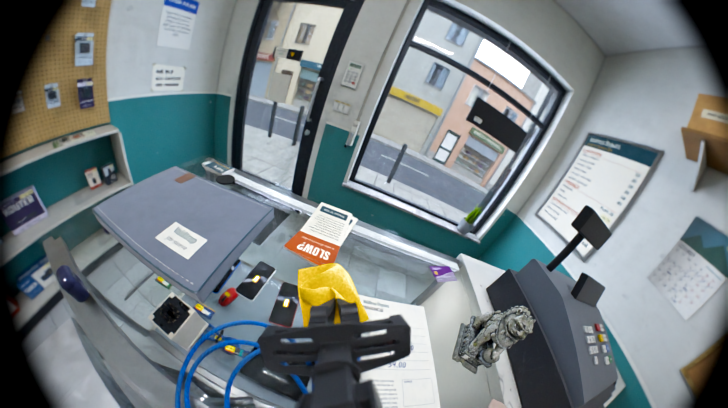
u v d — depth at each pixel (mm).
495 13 685
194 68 853
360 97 1202
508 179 1581
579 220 249
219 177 406
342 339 139
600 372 126
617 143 555
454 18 923
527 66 1000
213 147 1537
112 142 465
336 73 1119
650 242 310
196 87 980
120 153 500
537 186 1307
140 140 695
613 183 587
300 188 1694
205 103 1166
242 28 899
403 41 955
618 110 518
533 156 1241
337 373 98
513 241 1416
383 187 3411
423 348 260
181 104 925
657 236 276
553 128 1035
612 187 592
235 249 251
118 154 507
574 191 899
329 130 1362
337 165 1513
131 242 145
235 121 1392
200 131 1269
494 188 3311
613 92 530
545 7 518
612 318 397
